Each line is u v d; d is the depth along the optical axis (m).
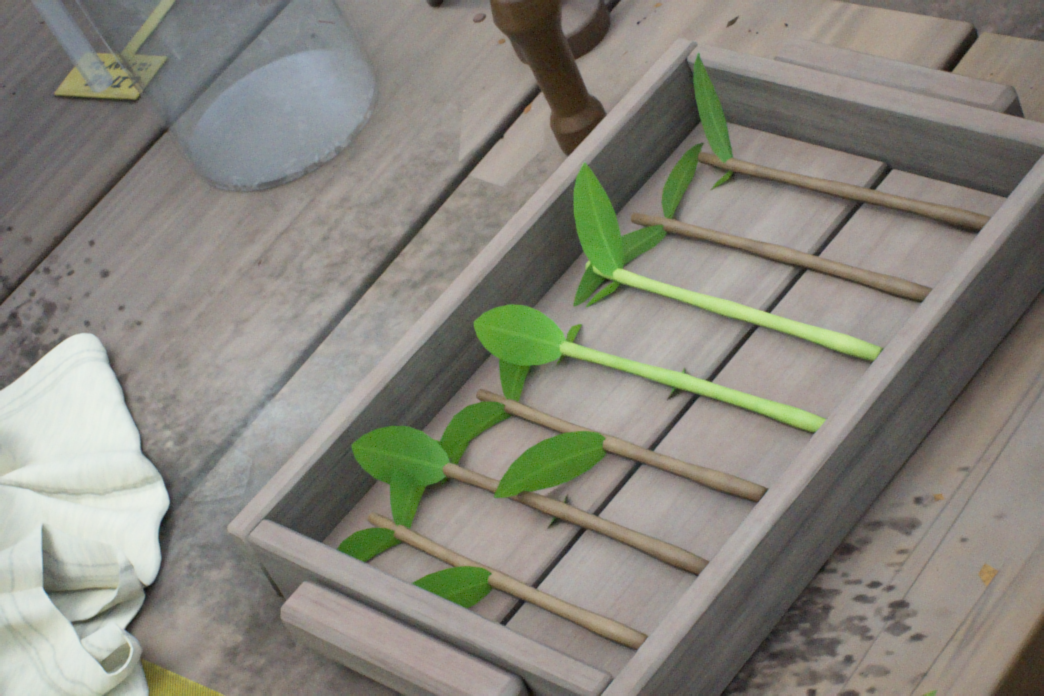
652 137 1.160
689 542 1.003
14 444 1.189
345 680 1.027
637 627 0.982
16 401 1.218
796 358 1.051
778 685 0.950
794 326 1.050
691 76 1.168
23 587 1.091
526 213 1.123
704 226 1.127
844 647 0.952
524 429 1.078
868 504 0.991
